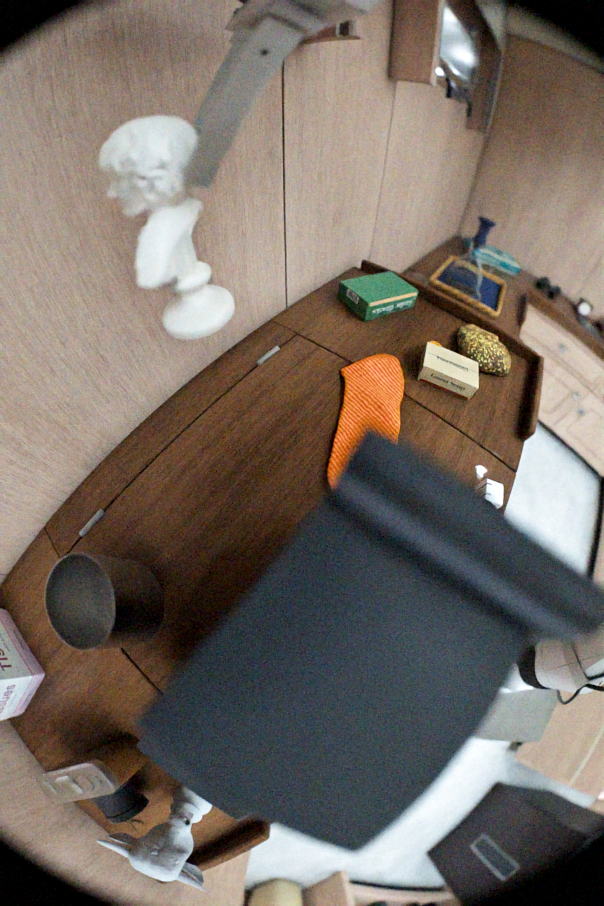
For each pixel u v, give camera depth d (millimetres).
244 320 405
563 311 842
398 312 468
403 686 56
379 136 305
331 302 476
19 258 118
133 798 97
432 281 766
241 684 58
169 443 335
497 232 975
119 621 153
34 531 262
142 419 351
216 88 74
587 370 823
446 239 1036
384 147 336
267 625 66
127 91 75
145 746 96
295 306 468
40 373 194
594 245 624
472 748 550
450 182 658
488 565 57
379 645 63
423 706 52
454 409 362
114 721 168
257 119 175
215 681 58
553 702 258
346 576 73
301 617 67
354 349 413
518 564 54
